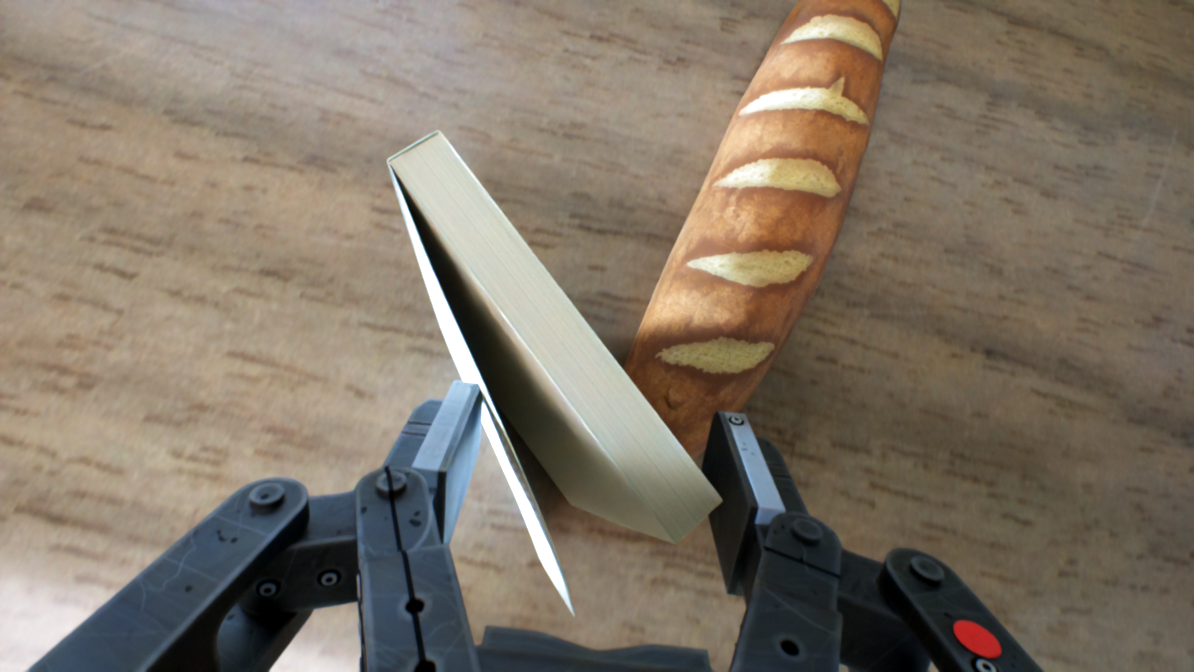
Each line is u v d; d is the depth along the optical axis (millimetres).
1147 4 437
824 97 307
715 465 140
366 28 331
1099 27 423
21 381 261
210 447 266
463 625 74
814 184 296
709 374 264
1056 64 407
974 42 401
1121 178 390
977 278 353
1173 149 404
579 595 274
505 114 331
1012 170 378
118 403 264
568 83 343
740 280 273
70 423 259
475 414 138
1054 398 340
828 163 296
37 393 260
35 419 258
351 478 271
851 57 316
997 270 356
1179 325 367
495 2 349
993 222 365
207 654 80
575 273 314
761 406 311
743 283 273
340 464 272
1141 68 419
